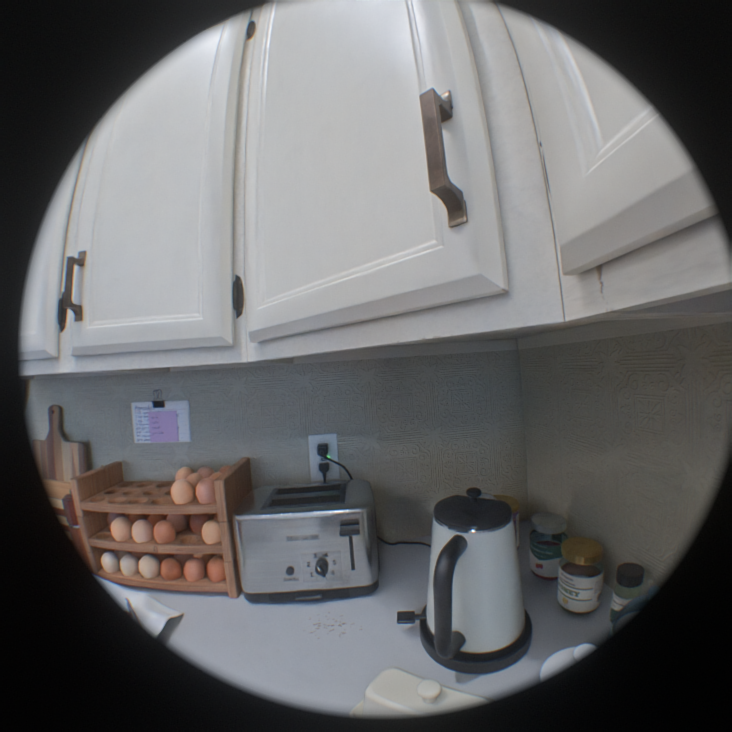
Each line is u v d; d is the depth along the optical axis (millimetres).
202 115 480
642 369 455
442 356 820
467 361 826
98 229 452
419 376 812
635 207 120
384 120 286
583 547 478
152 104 473
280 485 709
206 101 482
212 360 475
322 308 332
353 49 315
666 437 411
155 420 739
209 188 468
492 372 830
